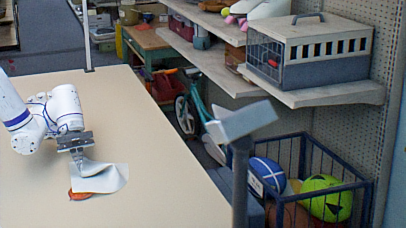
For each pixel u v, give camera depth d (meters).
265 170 1.971
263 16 2.004
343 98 1.632
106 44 5.137
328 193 1.726
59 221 1.255
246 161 0.509
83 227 1.227
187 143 3.105
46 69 4.689
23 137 1.403
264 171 1.968
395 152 1.735
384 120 1.695
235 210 0.532
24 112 1.425
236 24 2.228
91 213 1.282
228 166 2.109
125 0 3.849
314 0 2.041
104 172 1.454
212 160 2.885
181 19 2.897
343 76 1.715
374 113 1.756
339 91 1.650
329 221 1.821
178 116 3.291
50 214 1.286
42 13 7.292
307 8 2.098
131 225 1.227
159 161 1.529
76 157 1.577
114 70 2.411
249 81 2.113
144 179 1.432
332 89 1.670
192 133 3.056
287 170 2.428
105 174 1.443
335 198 1.794
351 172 1.857
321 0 1.980
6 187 1.422
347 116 1.911
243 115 0.492
